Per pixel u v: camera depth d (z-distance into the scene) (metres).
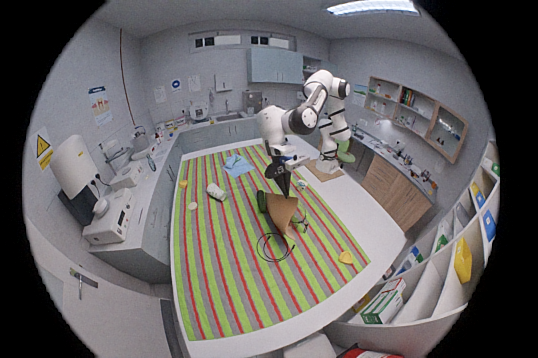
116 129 0.837
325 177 0.935
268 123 0.433
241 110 2.324
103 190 0.638
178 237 0.592
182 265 0.484
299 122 0.384
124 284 0.516
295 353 0.341
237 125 1.943
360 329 0.277
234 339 0.263
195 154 1.240
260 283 0.451
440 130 0.575
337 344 0.414
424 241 0.517
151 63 1.119
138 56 0.870
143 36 0.658
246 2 0.628
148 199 0.694
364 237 0.565
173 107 1.817
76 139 0.182
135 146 1.044
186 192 0.842
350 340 0.310
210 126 1.774
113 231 0.379
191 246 0.563
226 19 1.042
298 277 0.463
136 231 0.512
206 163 1.104
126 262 0.506
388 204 1.390
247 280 0.461
